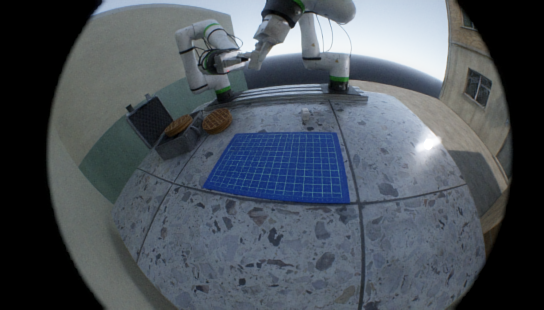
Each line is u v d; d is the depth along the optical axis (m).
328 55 0.617
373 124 0.504
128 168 0.948
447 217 0.134
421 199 0.218
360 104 0.666
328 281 0.164
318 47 0.605
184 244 0.241
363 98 0.695
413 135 0.408
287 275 0.188
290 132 0.529
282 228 0.268
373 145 0.409
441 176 0.229
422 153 0.327
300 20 0.474
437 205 0.178
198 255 0.222
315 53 0.628
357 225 0.238
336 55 0.598
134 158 1.052
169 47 1.225
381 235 0.202
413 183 0.262
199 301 0.129
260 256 0.225
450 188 0.182
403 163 0.323
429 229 0.150
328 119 0.572
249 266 0.208
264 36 0.232
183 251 0.225
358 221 0.244
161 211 0.318
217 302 0.137
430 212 0.179
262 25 0.222
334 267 0.184
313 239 0.239
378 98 0.729
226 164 0.446
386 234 0.199
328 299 0.134
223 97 0.907
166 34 1.034
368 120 0.532
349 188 0.312
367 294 0.116
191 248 0.234
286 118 0.626
